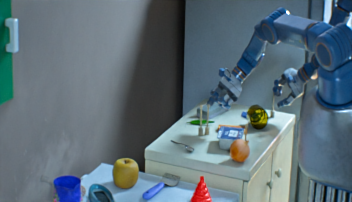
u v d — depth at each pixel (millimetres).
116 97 3438
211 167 3067
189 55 3946
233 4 3792
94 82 3240
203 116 3468
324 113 2774
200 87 3964
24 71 2761
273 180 3364
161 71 3837
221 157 3112
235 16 3803
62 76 3002
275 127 3405
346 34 2681
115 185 3065
